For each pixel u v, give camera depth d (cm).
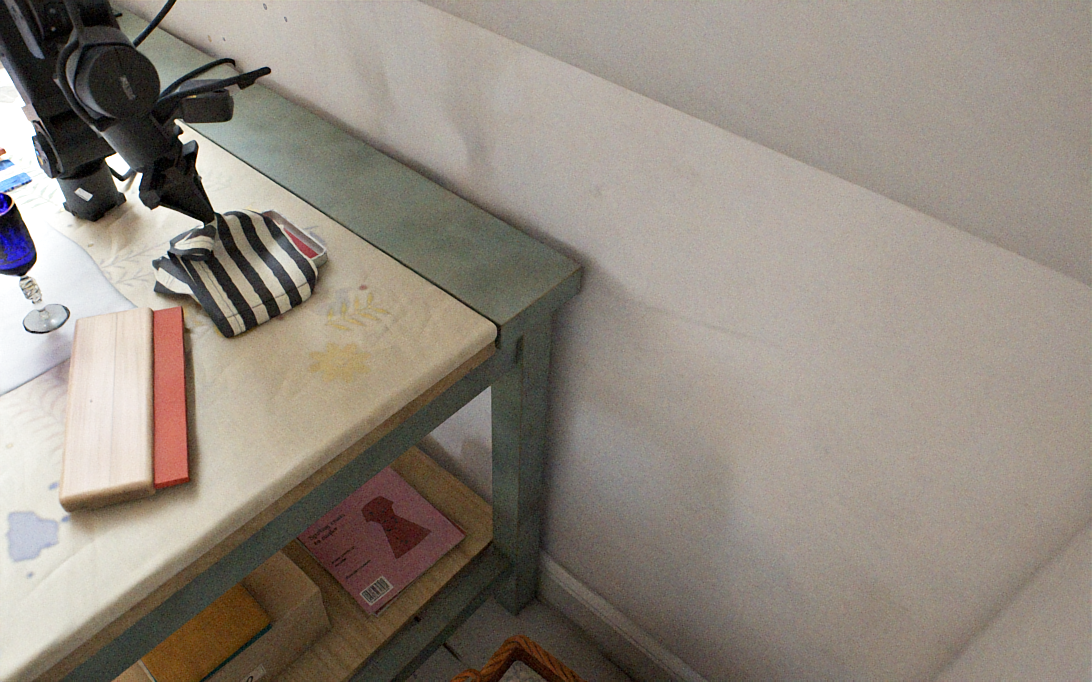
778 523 99.7
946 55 43.3
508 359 101.5
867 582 94.5
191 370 79.7
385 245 96.0
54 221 96.2
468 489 148.7
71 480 66.8
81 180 92.9
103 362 76.6
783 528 99.6
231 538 69.8
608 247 93.3
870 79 50.5
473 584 137.0
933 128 51.6
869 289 72.9
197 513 68.0
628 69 73.9
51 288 87.5
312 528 140.2
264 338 83.3
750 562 108.2
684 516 112.9
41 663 59.0
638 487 116.9
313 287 88.0
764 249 78.4
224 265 87.9
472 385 97.6
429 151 106.9
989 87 43.7
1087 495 69.0
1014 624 72.4
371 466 89.1
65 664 61.5
